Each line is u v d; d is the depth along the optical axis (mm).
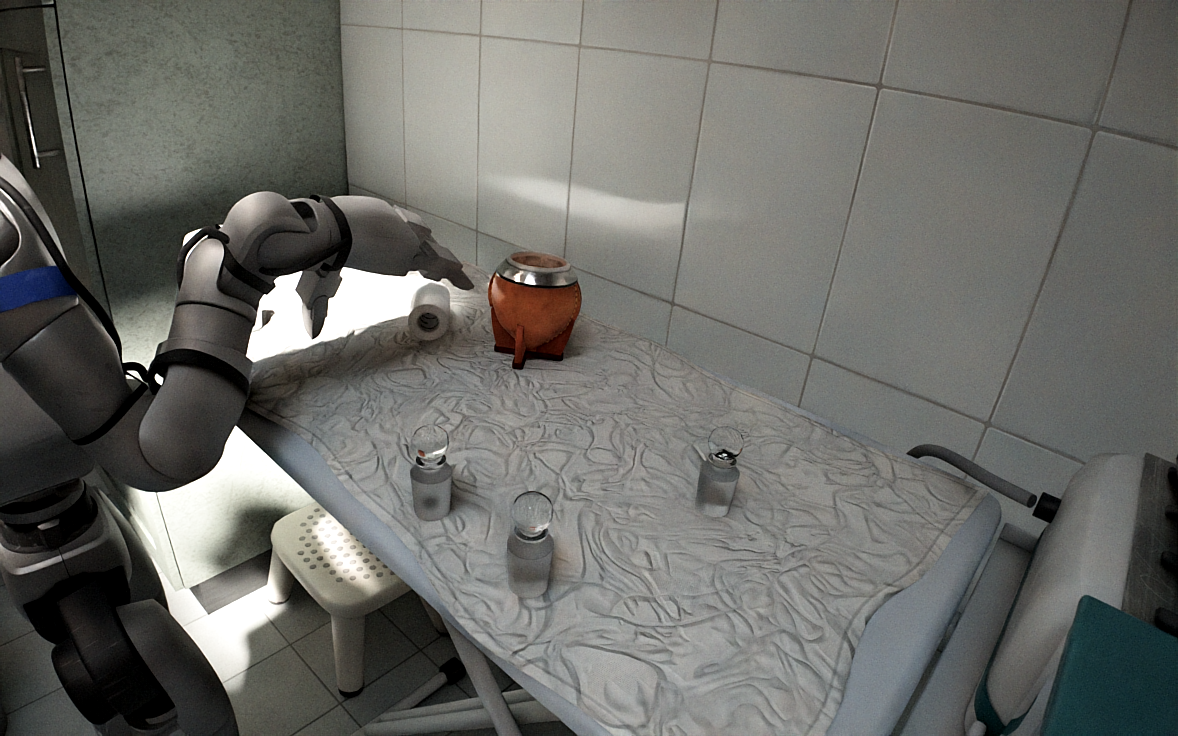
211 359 476
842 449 612
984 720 362
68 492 595
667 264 889
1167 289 534
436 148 1135
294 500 1541
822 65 680
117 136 1006
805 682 384
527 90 960
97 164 999
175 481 460
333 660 1403
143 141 1039
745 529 503
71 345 411
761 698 373
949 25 589
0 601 1414
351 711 1301
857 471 582
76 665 564
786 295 789
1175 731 220
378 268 578
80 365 415
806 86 699
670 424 628
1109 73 516
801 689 380
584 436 598
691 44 771
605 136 894
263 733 1235
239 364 498
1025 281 614
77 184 989
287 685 1336
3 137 1315
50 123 1016
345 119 1293
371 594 1294
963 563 486
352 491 505
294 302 807
